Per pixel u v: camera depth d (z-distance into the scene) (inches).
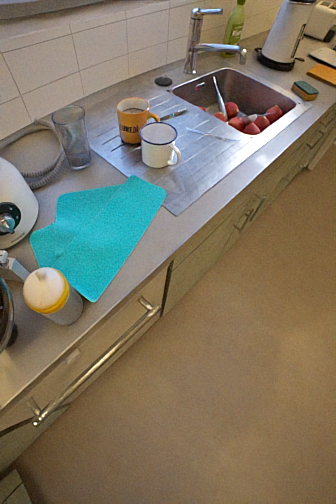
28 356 14.95
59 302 12.97
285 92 33.95
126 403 43.55
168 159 22.99
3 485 31.14
